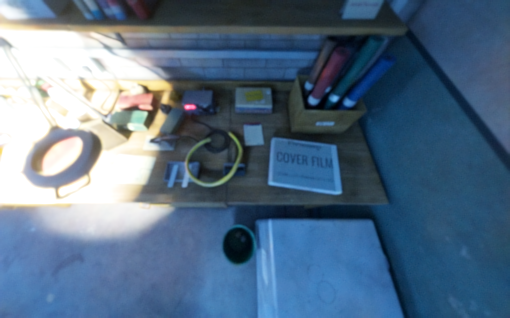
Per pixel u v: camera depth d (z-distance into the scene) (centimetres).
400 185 70.8
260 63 86.4
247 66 88.1
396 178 72.6
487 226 45.7
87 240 142.8
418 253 63.4
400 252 70.5
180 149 83.1
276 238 70.0
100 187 74.3
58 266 134.4
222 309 123.2
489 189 45.3
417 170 64.0
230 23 52.3
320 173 73.2
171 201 71.8
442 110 56.1
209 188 74.4
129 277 131.4
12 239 142.8
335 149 78.7
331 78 58.9
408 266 67.1
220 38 74.7
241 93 90.2
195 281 130.6
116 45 77.9
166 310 122.7
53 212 152.8
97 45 78.0
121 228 147.2
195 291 127.8
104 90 100.9
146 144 83.4
